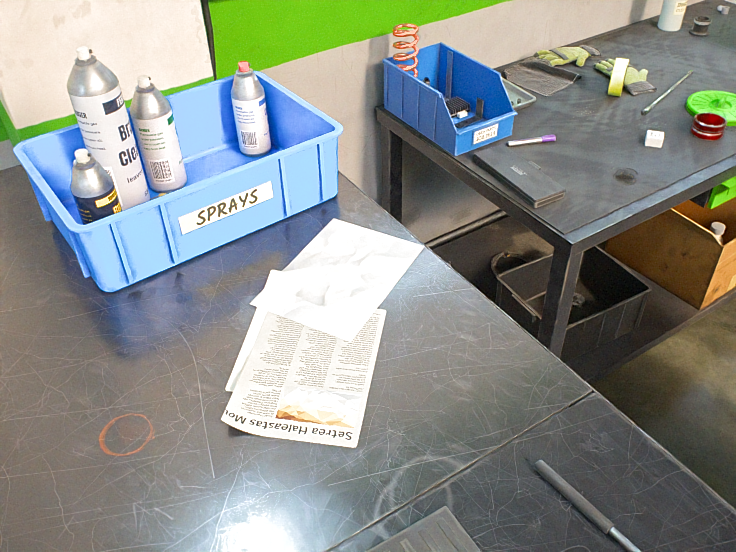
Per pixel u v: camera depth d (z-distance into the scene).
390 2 1.997
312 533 0.655
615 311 2.137
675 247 2.308
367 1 1.954
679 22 2.475
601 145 1.906
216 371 0.811
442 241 2.650
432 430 0.741
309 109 1.054
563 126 1.991
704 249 2.218
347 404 0.769
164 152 1.042
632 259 2.483
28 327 0.875
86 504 0.684
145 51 1.269
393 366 0.811
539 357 0.816
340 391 0.782
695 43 2.408
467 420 0.750
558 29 2.432
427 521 0.655
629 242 2.462
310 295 0.905
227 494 0.688
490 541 0.645
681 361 2.430
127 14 1.217
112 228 0.857
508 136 1.955
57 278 0.946
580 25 2.482
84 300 0.910
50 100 1.224
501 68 2.301
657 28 2.516
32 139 1.003
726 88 2.146
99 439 0.742
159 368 0.817
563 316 1.777
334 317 0.873
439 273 0.935
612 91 2.090
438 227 2.656
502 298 2.244
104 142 0.951
